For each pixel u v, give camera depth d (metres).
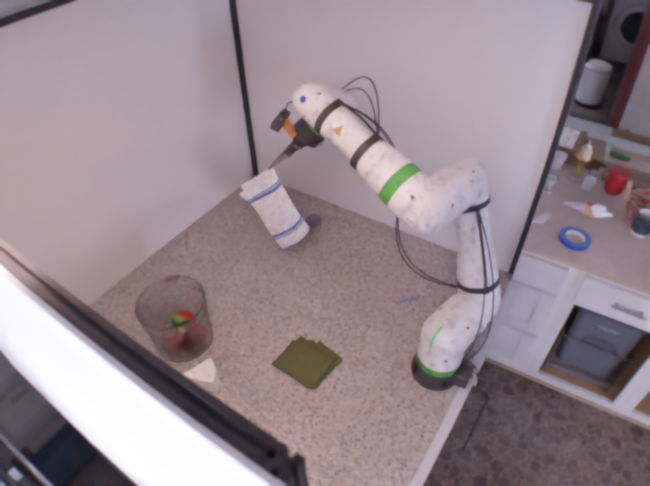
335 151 1.883
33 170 1.305
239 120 2.019
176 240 1.924
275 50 1.747
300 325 1.584
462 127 1.499
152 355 0.320
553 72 1.233
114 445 0.773
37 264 1.425
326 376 1.434
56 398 0.998
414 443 1.264
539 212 1.884
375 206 1.938
